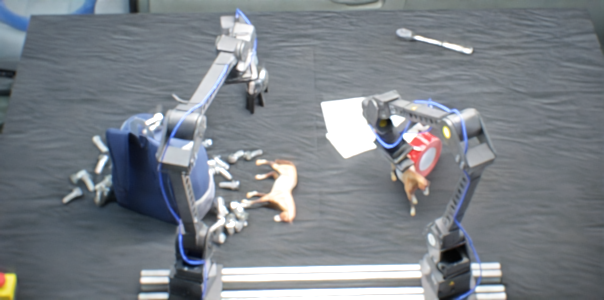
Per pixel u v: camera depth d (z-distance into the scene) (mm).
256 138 3560
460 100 3699
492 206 3363
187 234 2951
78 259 3200
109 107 3656
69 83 3738
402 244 3253
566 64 3835
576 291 3138
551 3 4199
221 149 3523
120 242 3247
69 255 3211
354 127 3582
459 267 3023
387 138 3163
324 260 3208
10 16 4584
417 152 3358
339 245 3248
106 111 3642
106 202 3358
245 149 3525
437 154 3450
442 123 2748
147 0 4215
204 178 3216
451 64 3828
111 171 3436
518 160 3503
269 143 3545
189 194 2858
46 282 3140
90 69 3790
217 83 2865
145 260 3200
